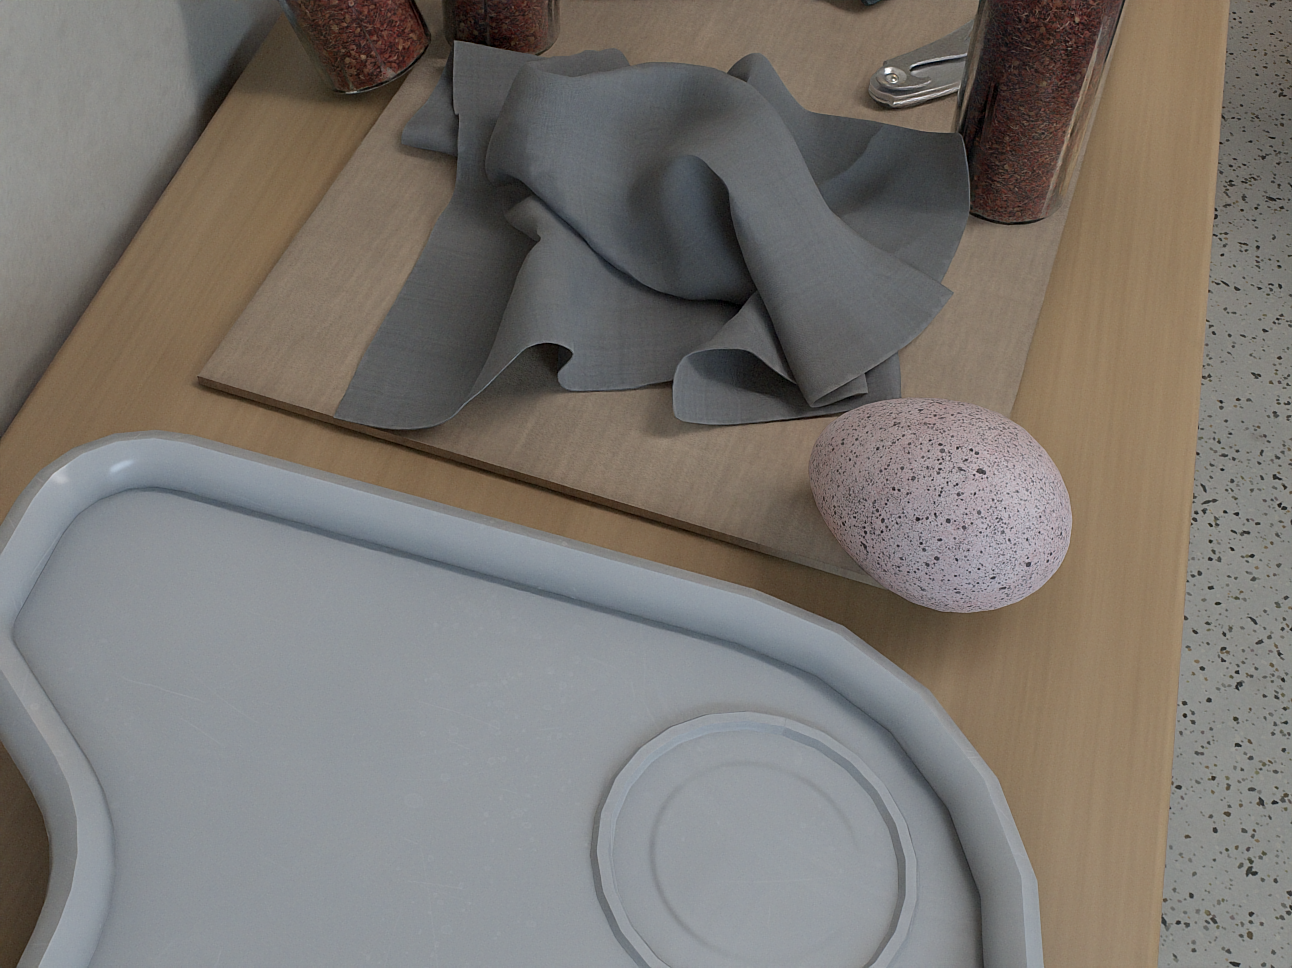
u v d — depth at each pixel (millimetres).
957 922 426
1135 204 617
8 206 531
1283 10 2033
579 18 667
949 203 594
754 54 622
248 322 559
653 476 524
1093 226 608
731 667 462
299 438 535
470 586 465
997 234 597
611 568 460
